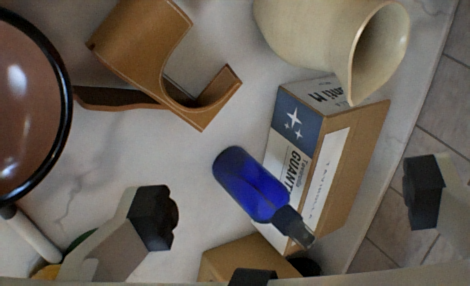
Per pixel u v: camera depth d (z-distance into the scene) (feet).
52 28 0.874
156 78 0.984
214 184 1.539
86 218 1.258
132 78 0.913
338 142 1.404
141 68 0.914
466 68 1.368
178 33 0.928
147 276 1.617
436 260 1.653
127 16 0.859
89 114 1.066
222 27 1.163
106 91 1.008
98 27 0.925
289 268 1.742
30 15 0.823
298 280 0.275
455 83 1.424
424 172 0.356
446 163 0.356
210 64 1.215
